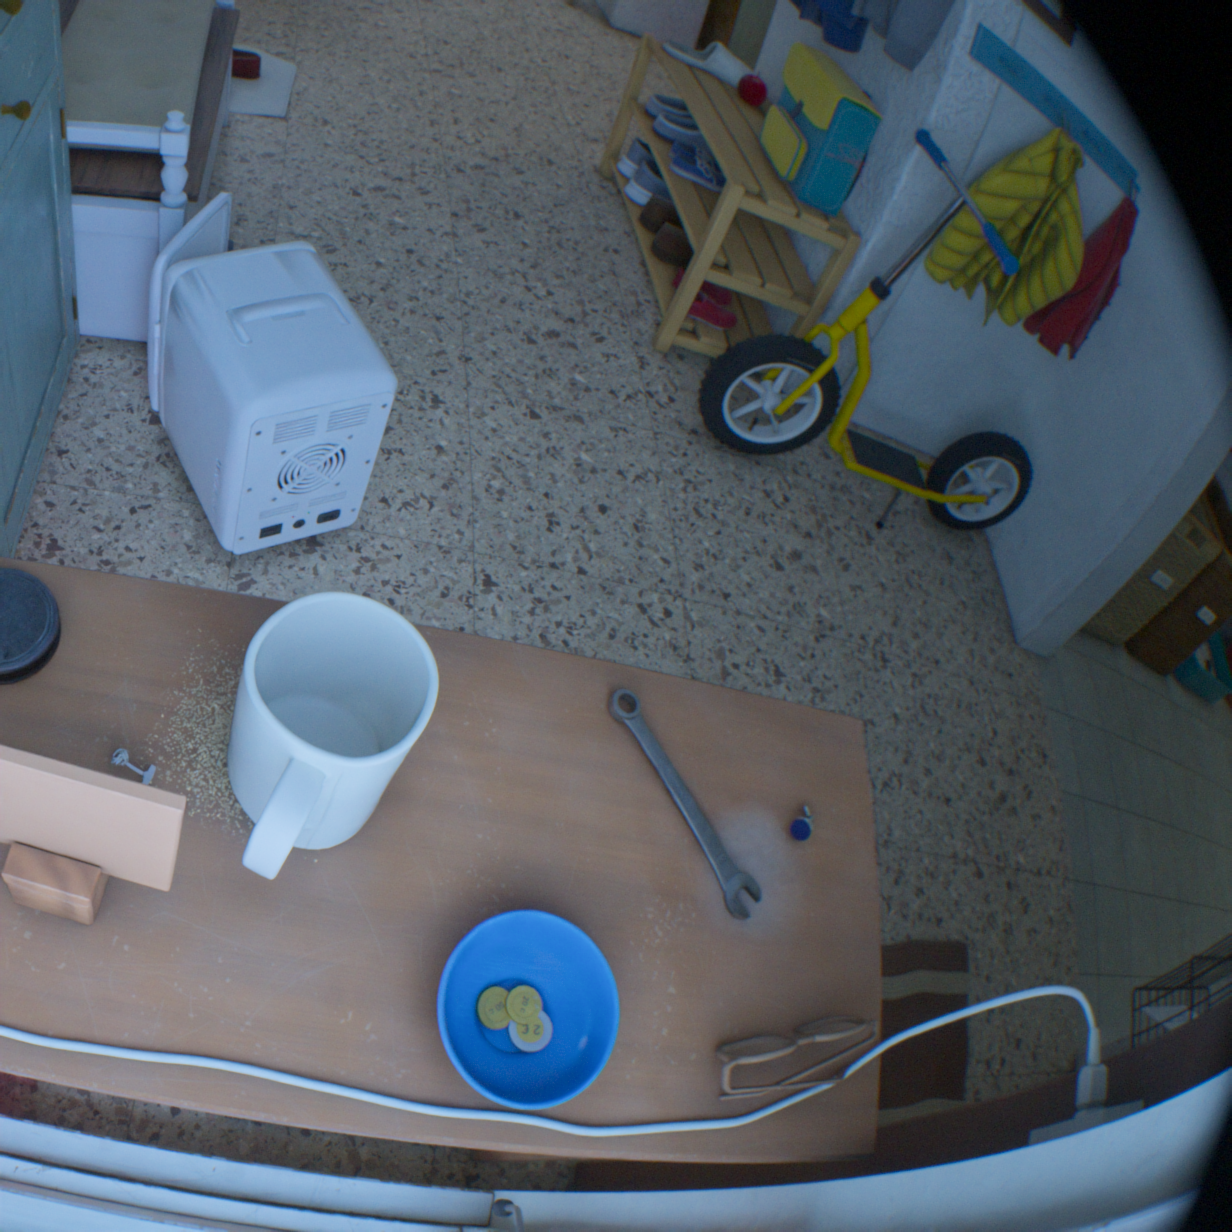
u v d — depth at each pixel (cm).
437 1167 109.6
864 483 154.0
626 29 247.5
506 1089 45.7
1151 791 115.9
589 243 185.9
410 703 48.3
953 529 148.6
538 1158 88.5
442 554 149.1
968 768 125.4
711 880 51.4
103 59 152.6
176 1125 114.6
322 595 47.4
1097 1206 17.0
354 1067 48.7
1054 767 122.8
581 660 58.5
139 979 51.6
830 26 107.0
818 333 130.2
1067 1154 21.0
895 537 147.9
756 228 152.4
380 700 52.8
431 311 174.8
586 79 226.3
